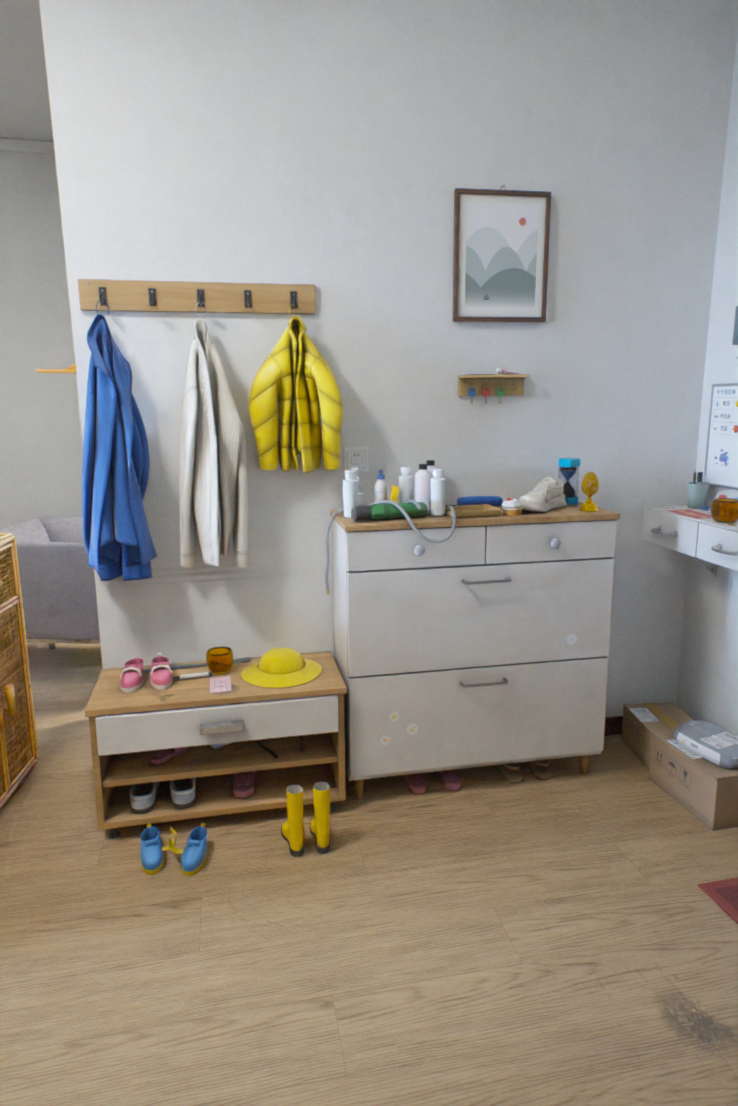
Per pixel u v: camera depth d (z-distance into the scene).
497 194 2.380
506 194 2.384
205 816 2.266
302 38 2.199
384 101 2.276
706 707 2.746
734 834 2.245
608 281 2.529
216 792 2.366
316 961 1.755
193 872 2.068
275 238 2.293
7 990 1.689
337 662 2.523
